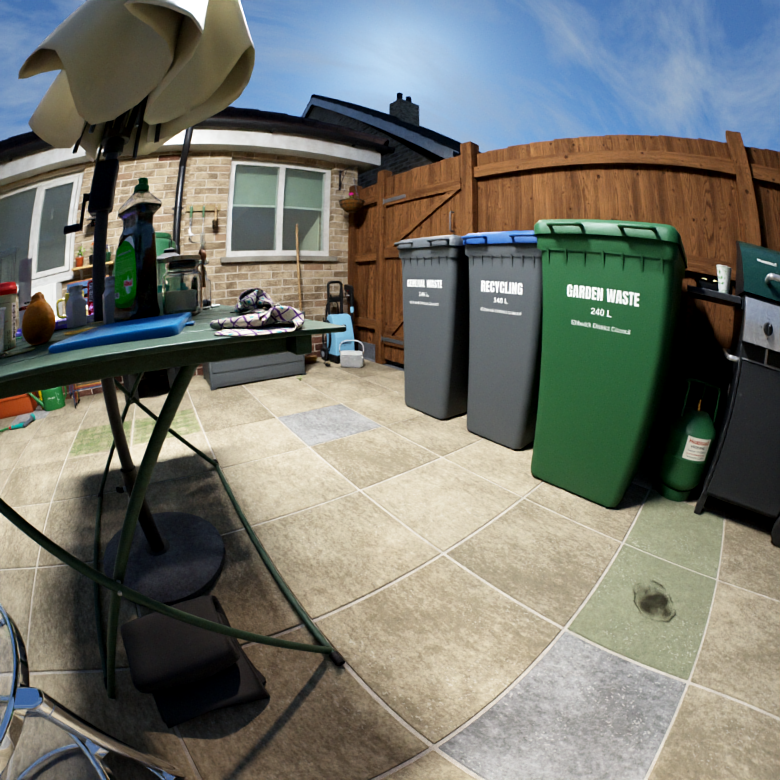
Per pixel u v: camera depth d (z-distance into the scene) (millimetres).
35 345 302
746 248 647
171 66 385
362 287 3668
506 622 690
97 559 690
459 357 1975
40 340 301
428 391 2089
